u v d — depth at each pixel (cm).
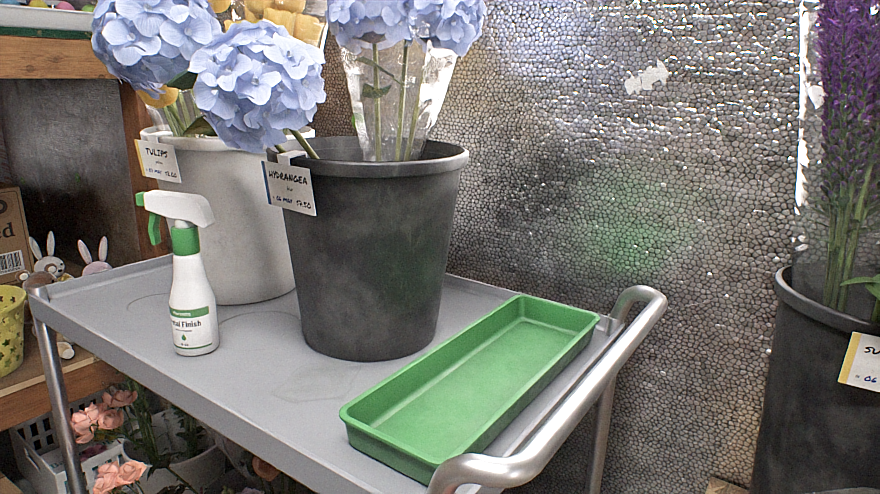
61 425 92.7
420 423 60.3
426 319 75.2
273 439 54.5
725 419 84.9
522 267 99.4
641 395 91.9
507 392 66.7
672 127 79.9
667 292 85.7
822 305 54.8
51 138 198.4
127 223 179.8
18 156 219.9
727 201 77.9
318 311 71.8
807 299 56.3
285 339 78.6
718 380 84.2
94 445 177.0
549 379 68.2
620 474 97.5
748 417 82.9
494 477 41.2
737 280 79.5
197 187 81.2
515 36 90.2
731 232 78.6
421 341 76.0
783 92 71.2
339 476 49.7
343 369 71.2
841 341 54.0
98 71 132.1
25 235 188.5
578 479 102.8
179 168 80.6
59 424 92.6
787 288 59.3
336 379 68.9
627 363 92.1
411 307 72.1
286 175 64.4
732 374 82.8
